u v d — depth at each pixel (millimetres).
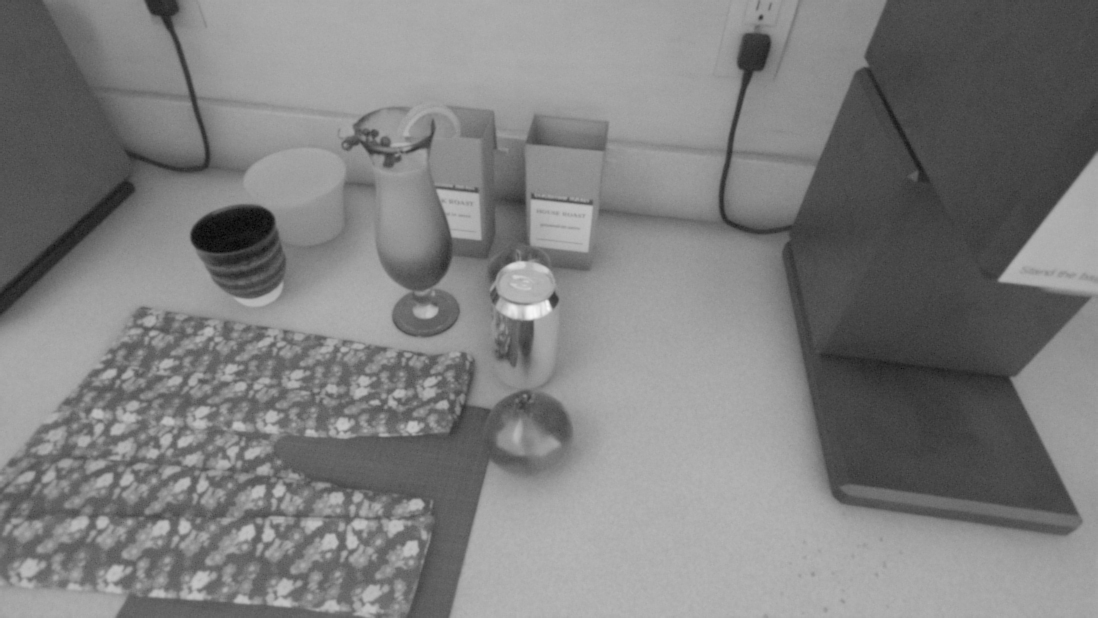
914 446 553
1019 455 550
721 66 695
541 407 522
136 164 878
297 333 653
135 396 592
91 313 674
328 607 457
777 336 683
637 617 471
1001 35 379
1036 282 366
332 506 512
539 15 688
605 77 728
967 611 483
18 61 641
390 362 623
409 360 625
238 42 761
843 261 578
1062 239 343
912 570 504
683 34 681
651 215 834
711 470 562
